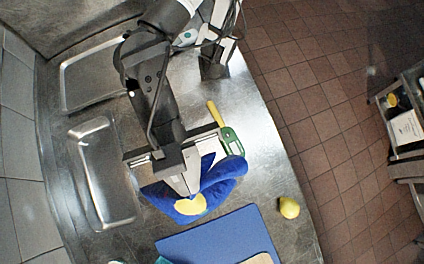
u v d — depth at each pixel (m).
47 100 0.691
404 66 1.753
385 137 1.566
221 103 0.691
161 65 0.271
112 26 0.766
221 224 0.595
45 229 0.462
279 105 1.611
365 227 1.396
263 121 0.680
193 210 0.423
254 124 0.677
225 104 0.690
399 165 1.333
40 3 0.476
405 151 1.375
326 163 1.519
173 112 0.305
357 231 1.392
